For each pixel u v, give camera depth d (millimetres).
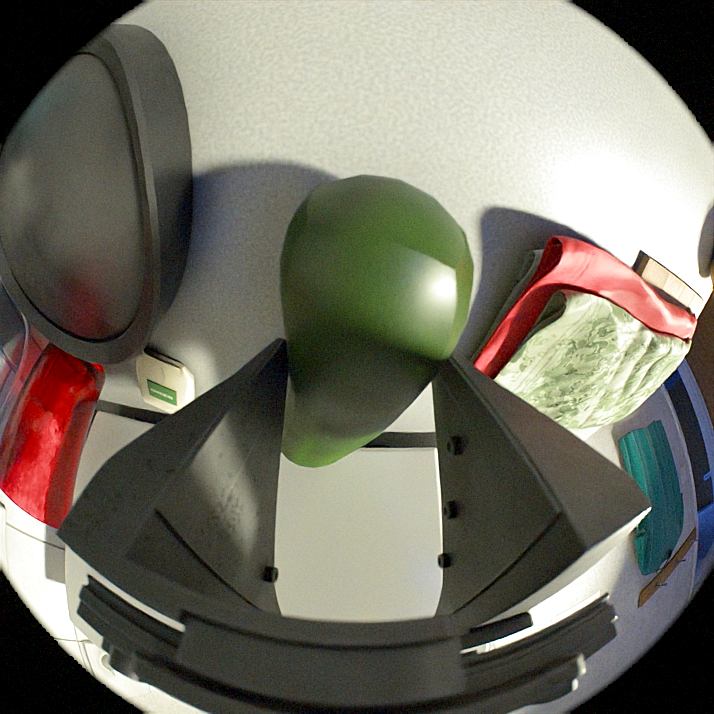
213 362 133
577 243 61
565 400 128
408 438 199
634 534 383
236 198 69
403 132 54
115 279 70
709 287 54
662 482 417
